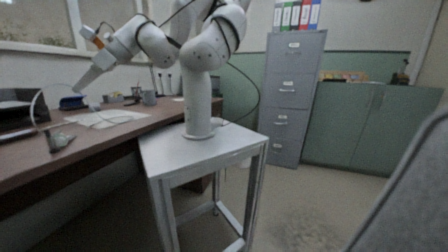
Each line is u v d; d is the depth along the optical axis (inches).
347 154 53.40
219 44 13.42
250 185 22.41
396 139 46.11
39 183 23.68
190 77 16.55
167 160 13.68
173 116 23.85
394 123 45.04
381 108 45.22
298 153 55.64
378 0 49.35
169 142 17.63
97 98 37.43
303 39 43.77
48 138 10.57
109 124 18.66
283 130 54.99
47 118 19.06
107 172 42.62
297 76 47.64
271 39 46.93
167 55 16.57
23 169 8.78
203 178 42.41
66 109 26.04
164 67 18.14
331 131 53.05
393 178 5.12
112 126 18.00
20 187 21.30
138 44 14.87
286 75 48.75
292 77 48.28
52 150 10.87
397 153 47.16
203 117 18.06
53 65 27.99
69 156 11.14
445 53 41.92
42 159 10.09
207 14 20.09
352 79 55.38
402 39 50.26
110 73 39.70
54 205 30.79
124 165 48.06
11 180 8.10
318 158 57.85
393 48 52.14
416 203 4.12
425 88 39.35
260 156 19.71
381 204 5.41
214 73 82.33
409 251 3.99
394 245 4.46
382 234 4.96
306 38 43.40
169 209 13.38
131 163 50.70
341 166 57.09
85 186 37.04
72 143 12.93
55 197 30.89
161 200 12.89
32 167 9.09
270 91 52.28
